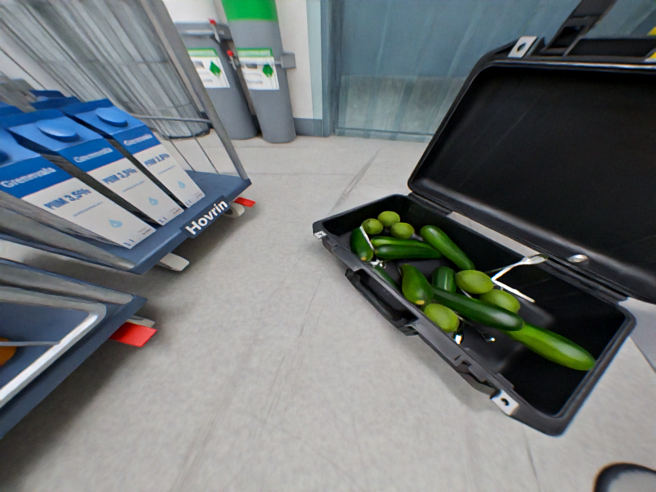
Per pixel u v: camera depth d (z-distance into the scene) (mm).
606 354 264
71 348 242
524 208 396
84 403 317
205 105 368
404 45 867
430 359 359
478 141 400
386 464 270
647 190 276
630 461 270
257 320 411
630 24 674
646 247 302
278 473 265
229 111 1021
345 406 313
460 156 440
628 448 279
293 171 887
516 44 274
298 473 264
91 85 1004
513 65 285
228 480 261
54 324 263
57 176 251
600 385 330
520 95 324
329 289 462
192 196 447
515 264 387
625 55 222
